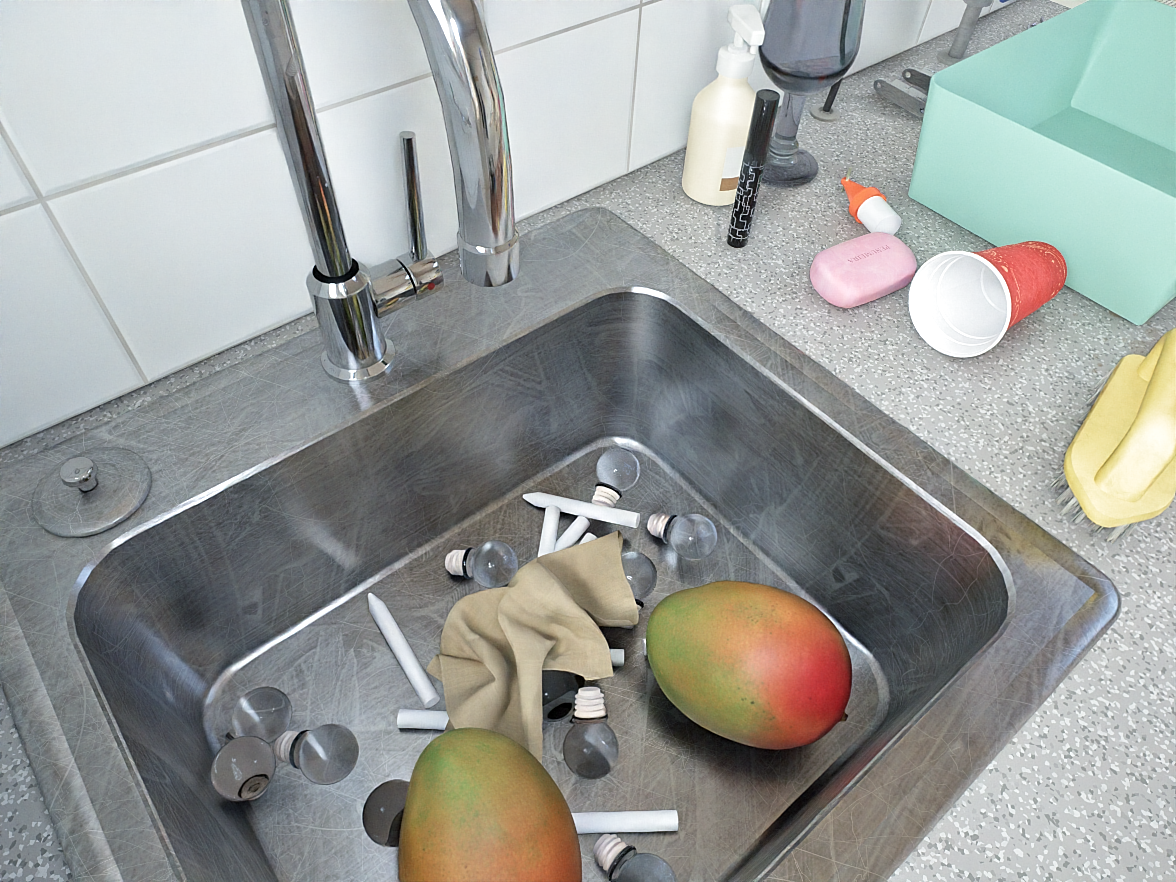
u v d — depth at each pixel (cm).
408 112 56.6
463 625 59.7
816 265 64.3
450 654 61.7
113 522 48.8
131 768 40.4
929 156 70.3
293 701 60.0
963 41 90.7
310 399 56.2
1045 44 76.5
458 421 62.5
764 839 54.9
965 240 70.9
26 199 44.6
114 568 49.1
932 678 55.1
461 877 43.9
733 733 54.5
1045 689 44.3
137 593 51.3
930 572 55.2
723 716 54.0
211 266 54.2
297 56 41.5
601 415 74.7
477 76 27.3
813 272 64.7
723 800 56.5
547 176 69.1
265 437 54.0
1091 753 42.5
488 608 60.8
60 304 49.4
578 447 75.7
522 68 60.5
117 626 50.1
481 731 50.0
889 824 39.6
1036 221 65.8
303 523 58.0
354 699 60.3
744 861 53.9
